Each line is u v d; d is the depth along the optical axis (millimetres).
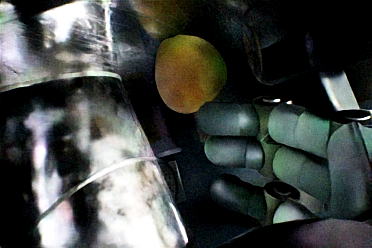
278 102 133
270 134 132
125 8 246
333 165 92
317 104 454
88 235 324
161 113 842
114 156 361
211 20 325
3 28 224
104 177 347
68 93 358
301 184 133
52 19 231
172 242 372
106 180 347
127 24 277
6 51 263
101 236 328
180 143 1055
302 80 466
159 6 259
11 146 337
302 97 468
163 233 367
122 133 381
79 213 328
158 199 383
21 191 328
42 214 310
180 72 315
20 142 337
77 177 336
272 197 143
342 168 85
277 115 128
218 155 152
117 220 339
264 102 135
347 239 51
